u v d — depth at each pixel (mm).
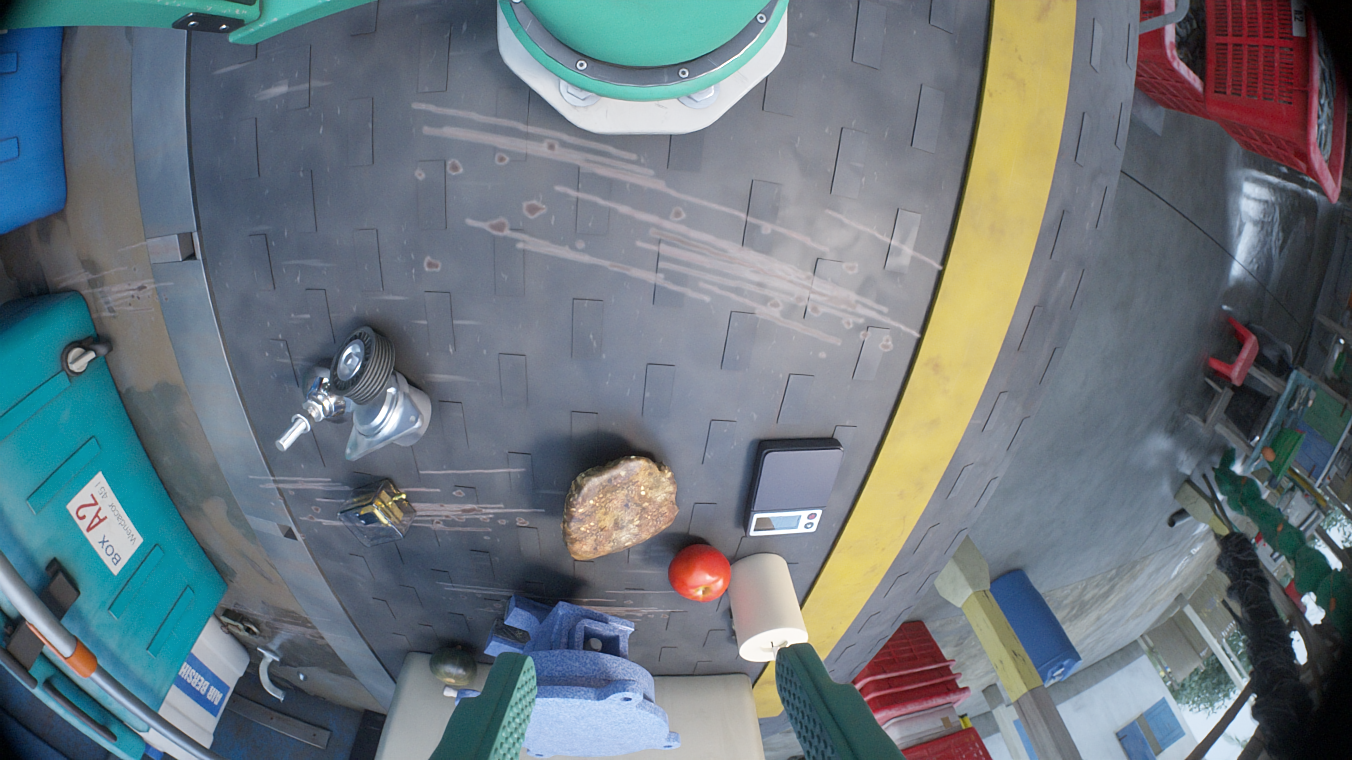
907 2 229
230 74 215
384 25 224
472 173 283
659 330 348
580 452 399
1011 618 1697
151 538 378
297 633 596
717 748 517
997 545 1748
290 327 327
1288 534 713
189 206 260
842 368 372
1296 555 610
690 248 318
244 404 367
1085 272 368
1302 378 859
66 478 239
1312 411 1255
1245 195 877
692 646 581
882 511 454
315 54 224
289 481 413
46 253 233
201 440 382
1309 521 1161
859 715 87
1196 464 1759
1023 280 329
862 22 238
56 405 232
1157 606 3305
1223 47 303
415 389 343
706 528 454
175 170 241
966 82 256
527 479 413
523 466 405
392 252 305
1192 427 1554
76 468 257
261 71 221
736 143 283
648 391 372
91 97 174
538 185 291
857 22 239
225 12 115
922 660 1756
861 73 258
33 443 193
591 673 335
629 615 532
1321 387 1163
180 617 402
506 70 251
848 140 281
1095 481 1622
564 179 291
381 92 248
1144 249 1044
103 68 165
